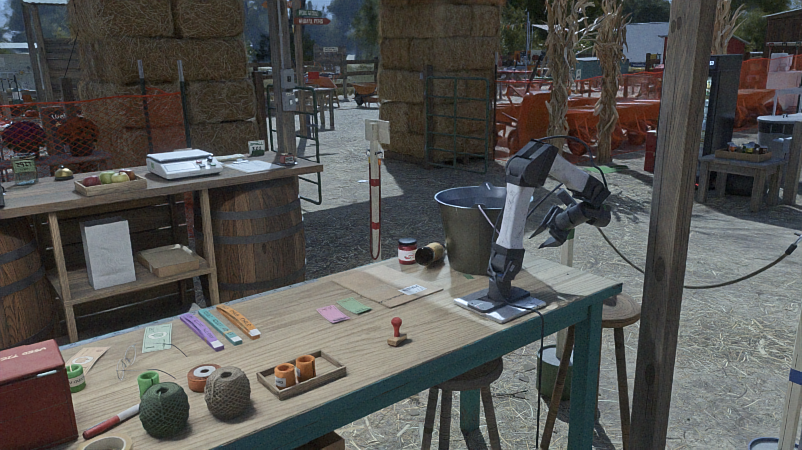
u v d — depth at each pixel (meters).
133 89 5.584
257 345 1.544
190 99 5.945
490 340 1.578
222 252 3.224
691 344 3.222
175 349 1.532
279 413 1.253
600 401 2.717
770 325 3.426
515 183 1.668
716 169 5.948
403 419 2.608
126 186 2.761
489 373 1.867
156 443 1.164
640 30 25.682
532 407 2.680
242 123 6.278
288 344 1.547
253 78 6.337
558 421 2.577
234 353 1.506
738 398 2.726
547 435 2.381
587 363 1.957
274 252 3.277
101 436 1.149
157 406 1.155
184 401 1.193
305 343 1.550
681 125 1.762
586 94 20.217
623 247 4.788
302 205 6.257
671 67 1.755
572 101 10.552
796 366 1.978
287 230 3.313
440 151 8.001
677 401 2.709
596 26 7.405
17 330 2.629
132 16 5.437
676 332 1.972
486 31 8.077
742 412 2.623
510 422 2.575
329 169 8.157
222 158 3.477
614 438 2.460
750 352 3.130
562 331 2.724
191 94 5.907
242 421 1.228
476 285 1.911
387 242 5.013
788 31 16.550
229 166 3.283
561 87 7.408
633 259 4.516
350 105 17.701
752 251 4.647
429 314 1.707
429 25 7.700
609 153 8.251
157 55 5.614
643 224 5.396
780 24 16.669
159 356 1.498
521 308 1.676
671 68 1.755
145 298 3.487
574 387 2.018
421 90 8.020
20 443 1.124
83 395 1.333
